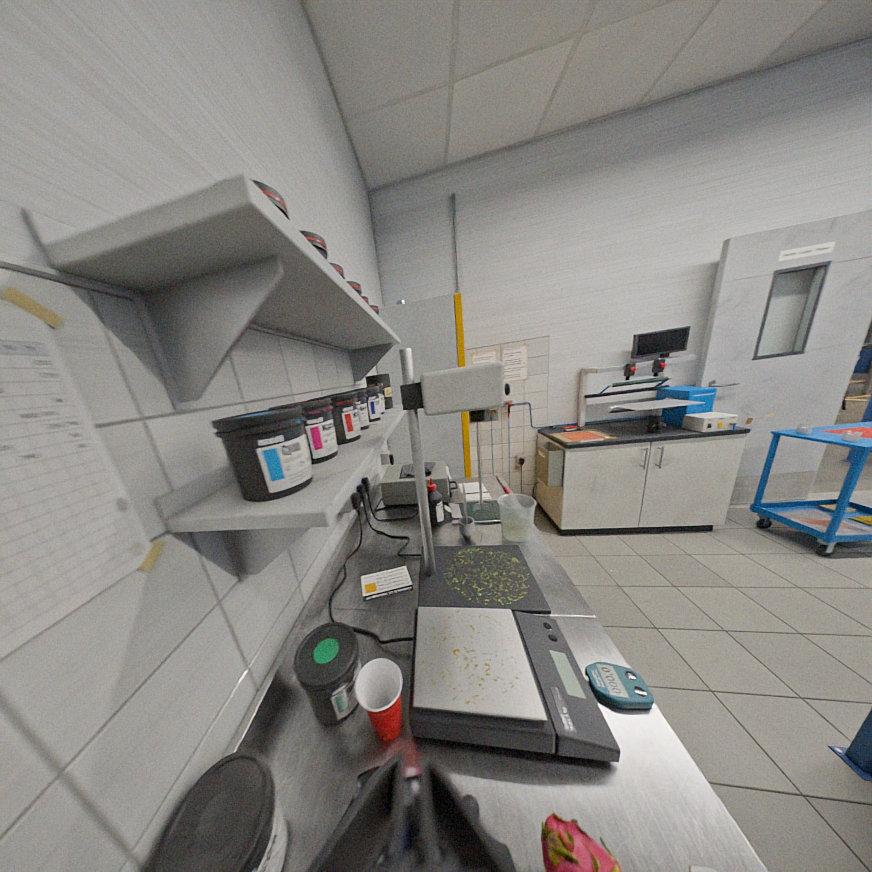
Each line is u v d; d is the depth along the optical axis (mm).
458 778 401
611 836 334
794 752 944
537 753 414
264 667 523
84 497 281
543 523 2449
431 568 784
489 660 487
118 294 332
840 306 1818
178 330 361
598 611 1556
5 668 224
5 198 249
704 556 1822
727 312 1891
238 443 339
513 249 2118
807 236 1726
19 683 231
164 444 371
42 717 242
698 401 1894
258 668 507
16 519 235
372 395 916
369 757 438
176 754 350
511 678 454
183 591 379
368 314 649
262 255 308
